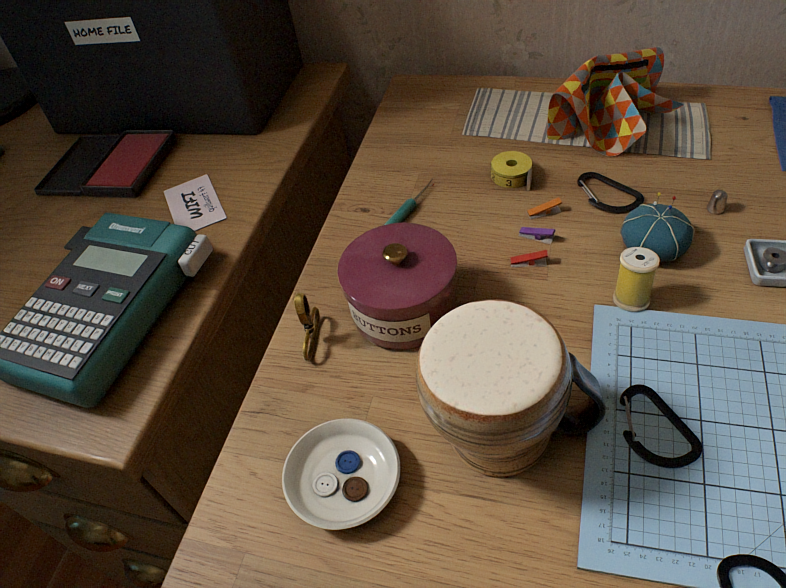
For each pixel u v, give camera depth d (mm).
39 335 499
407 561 402
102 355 487
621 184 612
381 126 738
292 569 408
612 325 501
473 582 388
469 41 790
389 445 440
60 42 689
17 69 928
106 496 616
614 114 645
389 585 393
